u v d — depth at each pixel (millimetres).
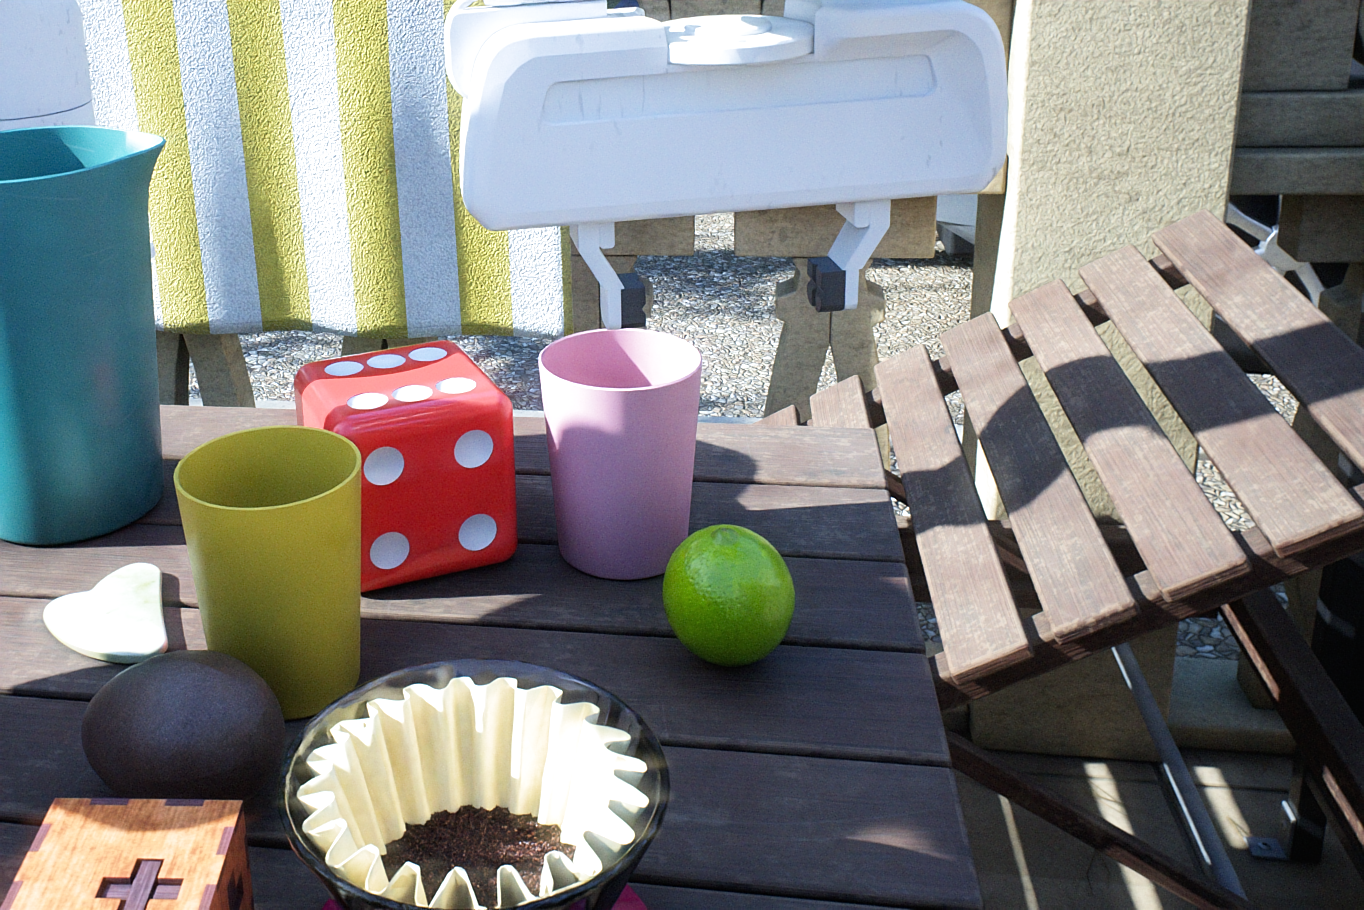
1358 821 1160
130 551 720
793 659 604
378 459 650
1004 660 970
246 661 571
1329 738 1219
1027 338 1350
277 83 1599
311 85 1587
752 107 520
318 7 1557
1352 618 1381
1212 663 1741
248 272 1670
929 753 543
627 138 518
